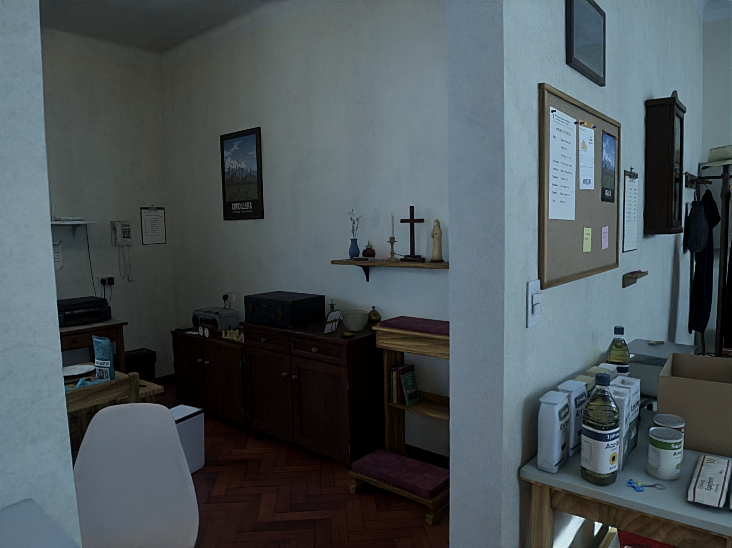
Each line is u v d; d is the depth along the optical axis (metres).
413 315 3.037
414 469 2.639
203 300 4.438
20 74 0.450
